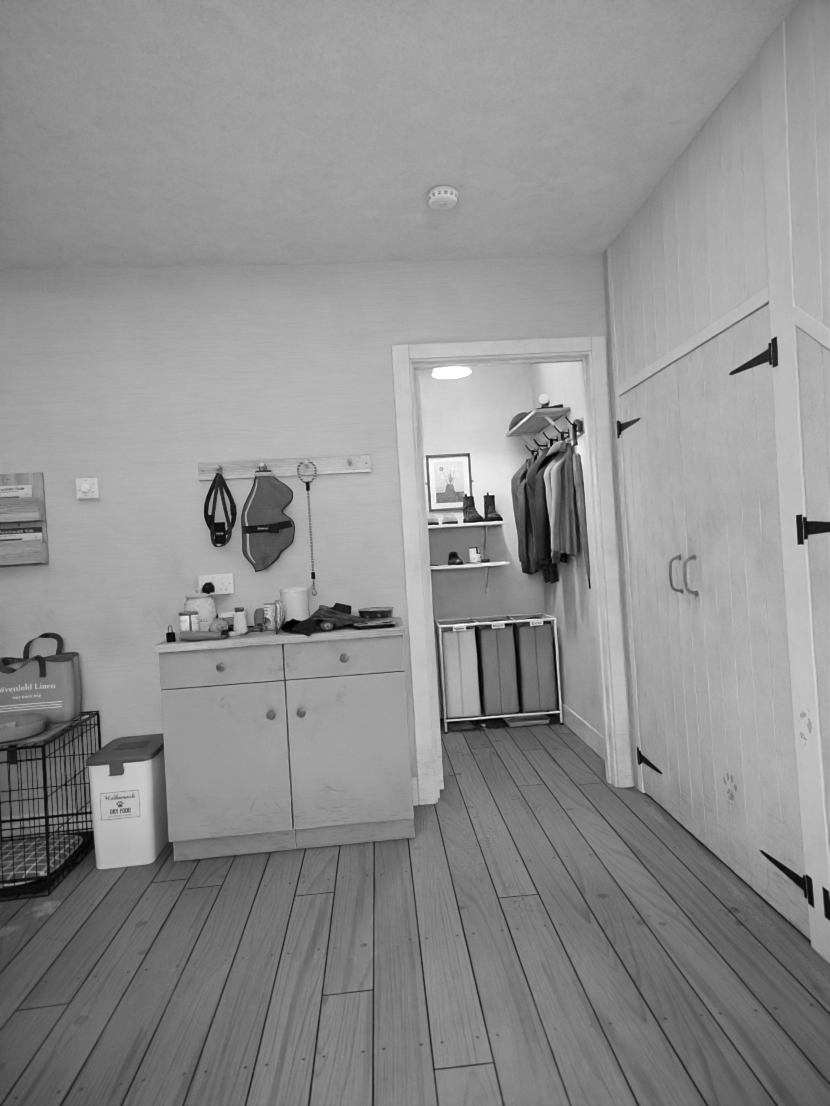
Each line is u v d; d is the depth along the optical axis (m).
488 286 2.966
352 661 2.529
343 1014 1.657
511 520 4.389
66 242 2.615
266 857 2.522
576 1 1.604
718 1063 1.450
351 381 2.923
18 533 2.809
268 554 2.843
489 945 1.893
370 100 1.893
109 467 2.850
